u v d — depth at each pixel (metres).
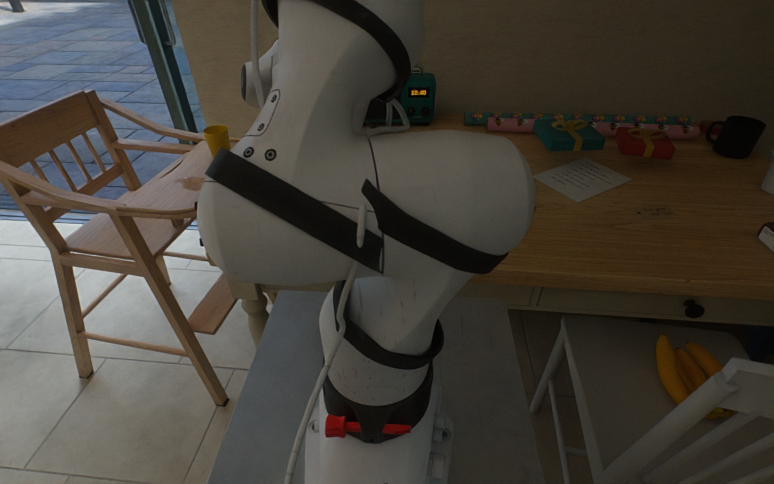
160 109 3.615
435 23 1.308
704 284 0.780
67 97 1.187
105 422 1.362
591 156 1.184
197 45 1.423
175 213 0.971
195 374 1.503
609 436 0.853
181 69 4.575
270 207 0.263
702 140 1.260
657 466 0.806
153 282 1.143
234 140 1.284
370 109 1.324
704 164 1.139
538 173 1.109
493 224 0.291
